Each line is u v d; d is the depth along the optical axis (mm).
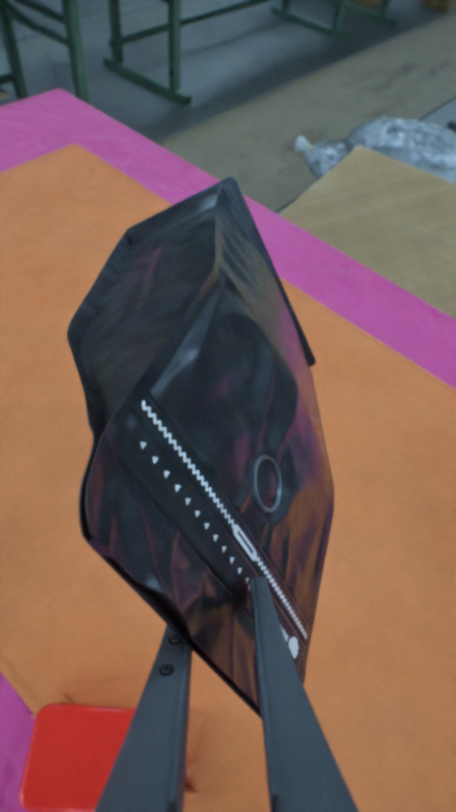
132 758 99
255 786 415
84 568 507
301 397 220
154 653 467
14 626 470
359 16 4323
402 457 617
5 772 406
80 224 831
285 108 3133
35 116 1031
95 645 463
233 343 174
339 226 1269
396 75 3606
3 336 676
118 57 3176
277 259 824
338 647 484
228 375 167
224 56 3546
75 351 182
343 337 730
